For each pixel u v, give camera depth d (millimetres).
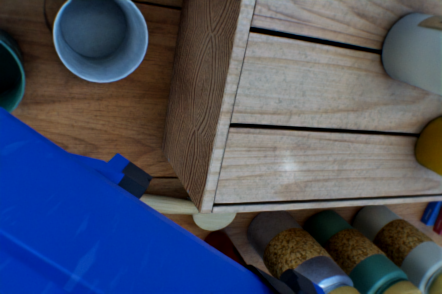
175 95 432
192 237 84
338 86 354
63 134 431
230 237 589
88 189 72
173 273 66
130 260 61
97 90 424
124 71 352
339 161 396
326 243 583
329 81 348
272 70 322
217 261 81
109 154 461
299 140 365
